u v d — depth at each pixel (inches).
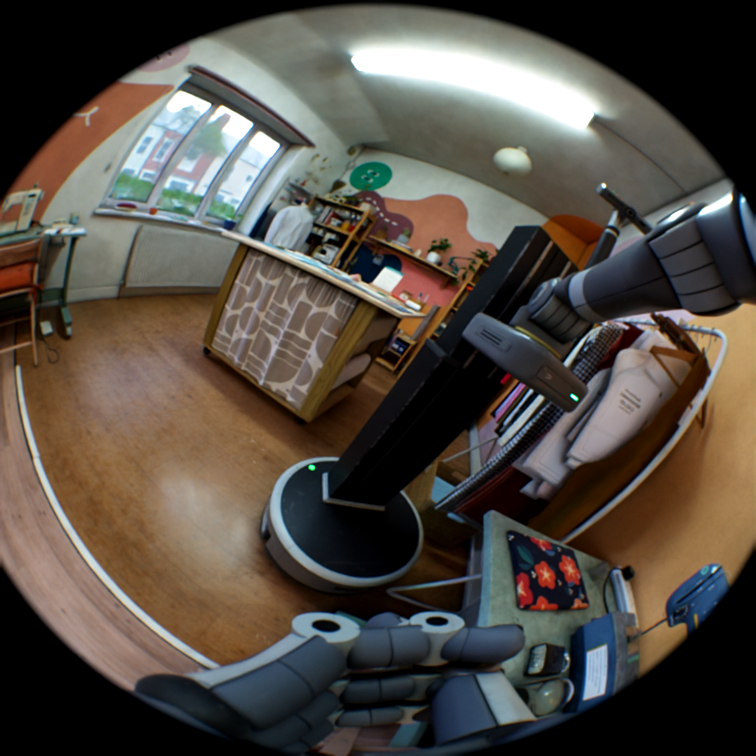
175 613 13.62
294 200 100.67
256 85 28.76
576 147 32.29
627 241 48.59
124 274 56.10
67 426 22.28
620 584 10.58
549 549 14.27
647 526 14.76
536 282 19.97
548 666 3.52
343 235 121.08
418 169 99.05
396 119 62.26
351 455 31.47
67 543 10.06
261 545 29.97
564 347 17.85
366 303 45.34
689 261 2.79
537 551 13.51
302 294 48.24
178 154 41.69
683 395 13.39
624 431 19.37
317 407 54.94
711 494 7.61
